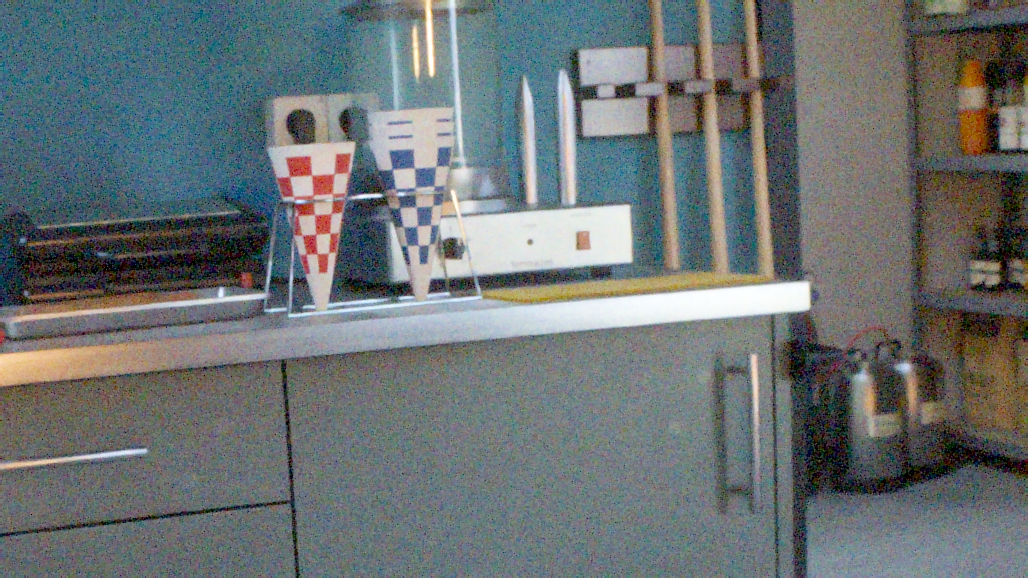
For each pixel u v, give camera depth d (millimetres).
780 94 2506
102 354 1711
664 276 2044
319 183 1846
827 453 5770
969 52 5475
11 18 2243
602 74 2435
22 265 2043
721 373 1926
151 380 1768
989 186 5782
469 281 2184
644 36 2463
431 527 1866
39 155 2278
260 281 2078
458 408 1854
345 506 1839
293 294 2162
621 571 1930
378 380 1827
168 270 2060
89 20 2268
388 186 1899
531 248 2070
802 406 2589
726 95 2487
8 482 1747
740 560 1966
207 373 1781
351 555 1848
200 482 1796
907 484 5347
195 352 1734
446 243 2029
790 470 1965
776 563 1984
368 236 2086
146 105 2303
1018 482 5258
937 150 5711
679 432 1923
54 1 2254
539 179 2455
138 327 1840
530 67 2428
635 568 1934
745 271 2556
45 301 2027
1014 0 5284
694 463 1933
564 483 1897
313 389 1811
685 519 1941
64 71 2270
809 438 5217
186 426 1784
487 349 1852
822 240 5650
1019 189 5770
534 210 2066
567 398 1884
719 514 1951
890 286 5739
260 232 2065
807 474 5227
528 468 1884
